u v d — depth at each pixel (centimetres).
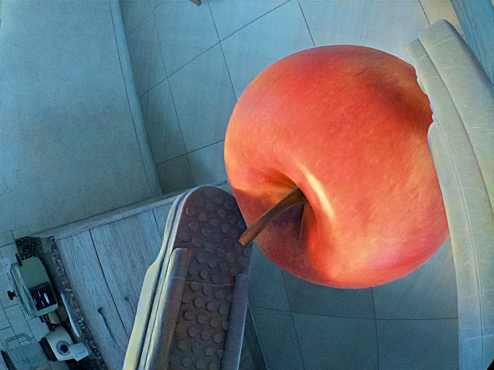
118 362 105.2
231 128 8.2
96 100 178.4
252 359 162.9
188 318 7.8
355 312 122.6
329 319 132.8
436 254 94.5
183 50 160.6
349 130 5.8
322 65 6.7
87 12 178.0
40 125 151.9
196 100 161.8
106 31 187.6
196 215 9.4
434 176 5.6
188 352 7.4
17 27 142.3
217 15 139.4
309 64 7.0
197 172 173.4
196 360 7.4
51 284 106.2
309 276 7.9
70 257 102.0
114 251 114.6
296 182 6.7
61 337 114.1
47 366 128.0
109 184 177.6
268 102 7.1
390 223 5.7
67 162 161.2
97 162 174.2
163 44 170.9
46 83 156.1
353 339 125.3
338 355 132.5
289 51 119.1
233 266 9.5
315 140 6.1
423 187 5.5
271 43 123.8
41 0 153.5
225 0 134.0
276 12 118.2
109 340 105.2
